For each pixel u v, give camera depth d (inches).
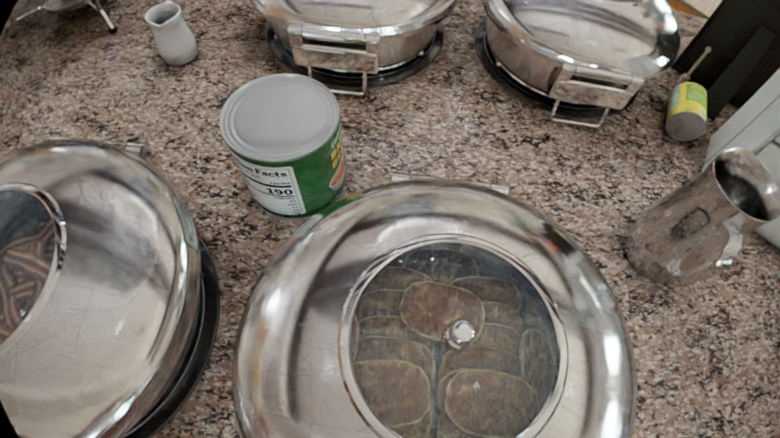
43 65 27.73
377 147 26.45
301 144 18.74
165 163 24.24
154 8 26.04
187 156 24.65
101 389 12.25
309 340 12.98
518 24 25.68
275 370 12.81
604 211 25.71
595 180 26.93
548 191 26.05
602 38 24.38
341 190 24.10
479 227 15.61
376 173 25.40
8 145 23.72
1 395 10.58
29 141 24.05
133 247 14.42
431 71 30.66
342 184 23.92
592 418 12.70
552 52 25.14
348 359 12.46
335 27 23.96
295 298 13.93
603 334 14.34
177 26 26.26
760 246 25.71
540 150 27.75
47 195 14.15
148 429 16.86
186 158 24.57
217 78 28.24
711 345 21.75
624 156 28.35
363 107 28.10
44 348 11.69
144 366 13.30
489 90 30.25
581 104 30.02
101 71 27.75
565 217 25.17
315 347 12.84
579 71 24.91
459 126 28.10
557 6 24.90
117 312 13.18
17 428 10.57
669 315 22.48
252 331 13.91
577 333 13.85
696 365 21.08
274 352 13.10
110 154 16.86
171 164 24.24
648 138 29.59
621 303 22.59
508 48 28.81
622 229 25.16
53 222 13.60
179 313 14.72
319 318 13.31
